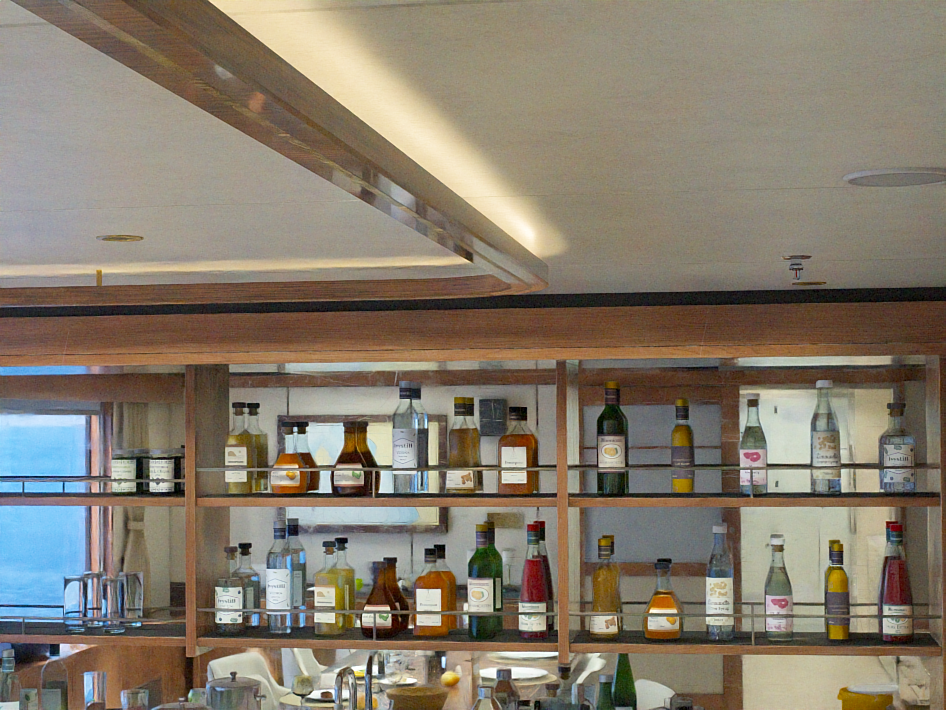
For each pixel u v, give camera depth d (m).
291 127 1.397
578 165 2.087
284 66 1.302
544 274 3.003
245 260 3.288
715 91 1.618
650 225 2.742
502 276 2.869
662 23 1.337
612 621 4.402
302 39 1.385
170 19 1.041
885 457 4.318
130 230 2.756
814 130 1.841
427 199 1.891
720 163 2.077
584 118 1.761
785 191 2.338
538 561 4.457
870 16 1.315
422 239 2.931
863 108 1.710
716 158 2.037
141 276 3.630
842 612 4.315
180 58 1.126
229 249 3.075
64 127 1.787
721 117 1.759
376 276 3.677
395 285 3.343
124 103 1.656
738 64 1.494
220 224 2.684
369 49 1.425
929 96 1.646
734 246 3.086
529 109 1.707
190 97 1.263
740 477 4.388
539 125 1.801
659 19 1.324
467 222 2.165
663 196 2.384
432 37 1.382
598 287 4.029
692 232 2.849
